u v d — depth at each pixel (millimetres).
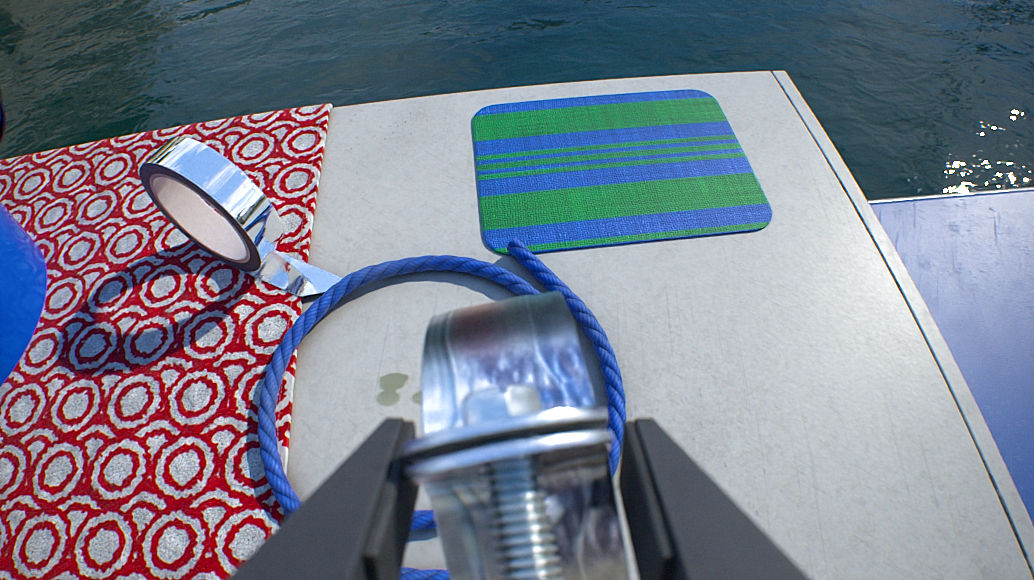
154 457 318
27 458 318
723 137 457
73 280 400
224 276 395
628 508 93
